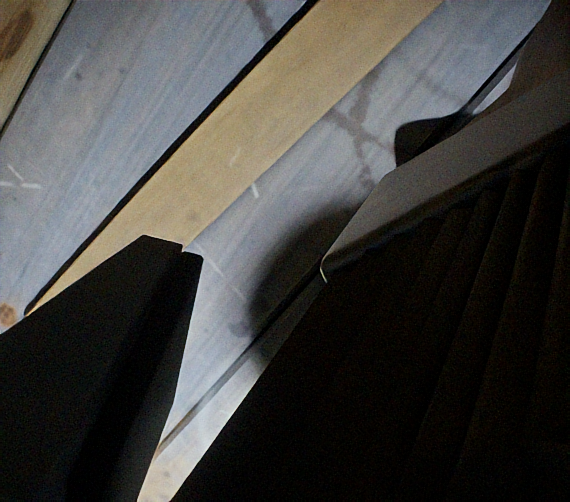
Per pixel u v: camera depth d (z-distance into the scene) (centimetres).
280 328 32.4
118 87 30.6
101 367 5.2
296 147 29.2
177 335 6.8
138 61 29.9
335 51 27.0
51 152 32.7
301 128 28.4
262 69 28.0
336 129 28.5
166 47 29.3
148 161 31.4
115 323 5.8
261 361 33.3
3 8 26.2
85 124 31.7
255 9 27.7
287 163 29.6
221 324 33.2
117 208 32.7
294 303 31.9
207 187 30.5
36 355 5.1
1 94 31.1
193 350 34.2
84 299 6.0
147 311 6.3
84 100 31.3
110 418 5.2
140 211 31.9
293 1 27.2
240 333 33.1
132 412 5.3
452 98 26.7
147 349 6.0
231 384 34.2
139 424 5.7
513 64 25.7
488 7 25.2
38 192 33.7
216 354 33.9
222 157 29.8
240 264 31.8
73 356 5.2
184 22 28.7
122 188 32.3
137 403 5.4
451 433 5.3
